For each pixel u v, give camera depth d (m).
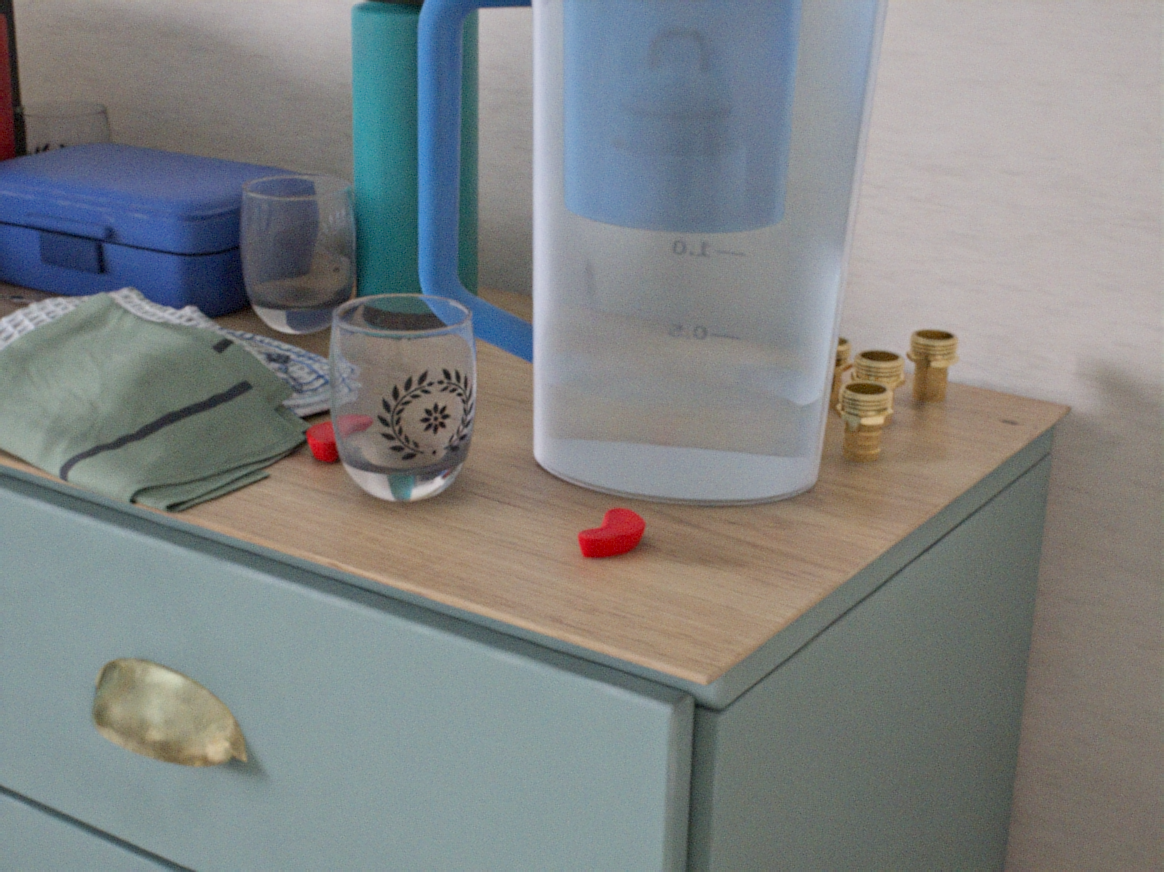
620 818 0.779
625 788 0.773
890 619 0.899
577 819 0.792
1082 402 1.070
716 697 0.758
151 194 1.158
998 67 1.044
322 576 0.865
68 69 1.457
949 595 0.963
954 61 1.057
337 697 0.854
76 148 1.286
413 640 0.817
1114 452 1.067
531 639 0.804
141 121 1.429
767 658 0.787
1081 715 1.124
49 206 1.185
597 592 0.797
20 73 1.489
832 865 0.902
